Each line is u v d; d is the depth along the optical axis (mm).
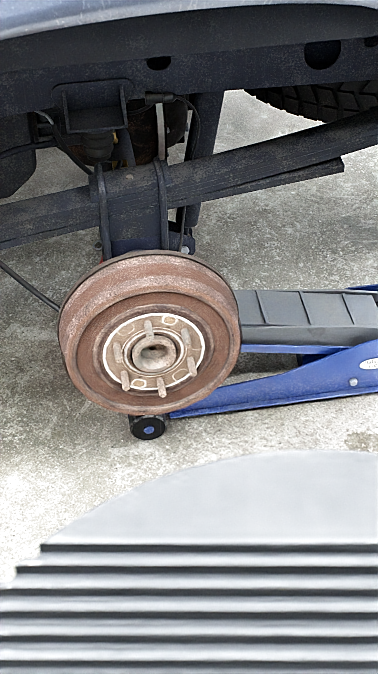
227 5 1394
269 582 745
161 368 1906
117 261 1835
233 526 781
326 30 1751
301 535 774
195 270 1842
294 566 756
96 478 2249
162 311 1833
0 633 721
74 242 2841
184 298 1825
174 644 724
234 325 1875
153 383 1942
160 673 710
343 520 783
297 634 714
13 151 1960
